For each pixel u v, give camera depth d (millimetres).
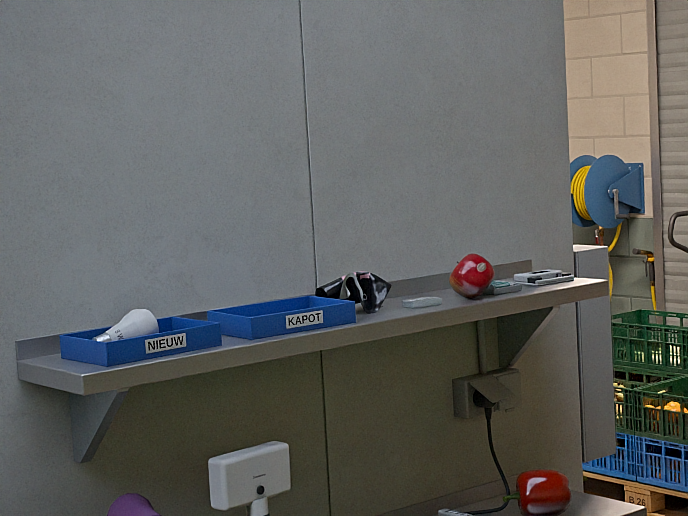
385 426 2562
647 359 6464
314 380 2454
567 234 2847
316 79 2428
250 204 2352
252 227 2356
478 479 2717
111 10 2172
